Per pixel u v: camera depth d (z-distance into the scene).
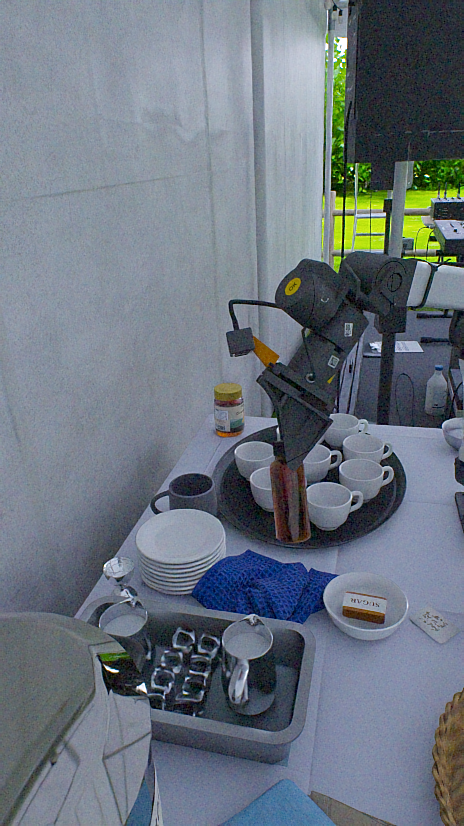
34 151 0.908
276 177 2.933
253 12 2.099
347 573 0.866
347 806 0.590
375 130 1.359
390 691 0.728
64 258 1.017
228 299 2.134
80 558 1.136
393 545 0.993
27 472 0.939
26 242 0.898
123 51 1.187
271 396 0.682
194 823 0.595
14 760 0.286
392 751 0.656
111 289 1.208
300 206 3.848
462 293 0.760
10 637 0.364
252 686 0.679
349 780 0.628
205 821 0.596
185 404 1.716
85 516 1.152
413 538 1.008
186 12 1.542
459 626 0.820
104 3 1.105
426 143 1.329
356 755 0.653
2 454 0.879
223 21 1.862
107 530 1.250
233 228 2.143
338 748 0.662
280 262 3.195
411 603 0.866
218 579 0.881
